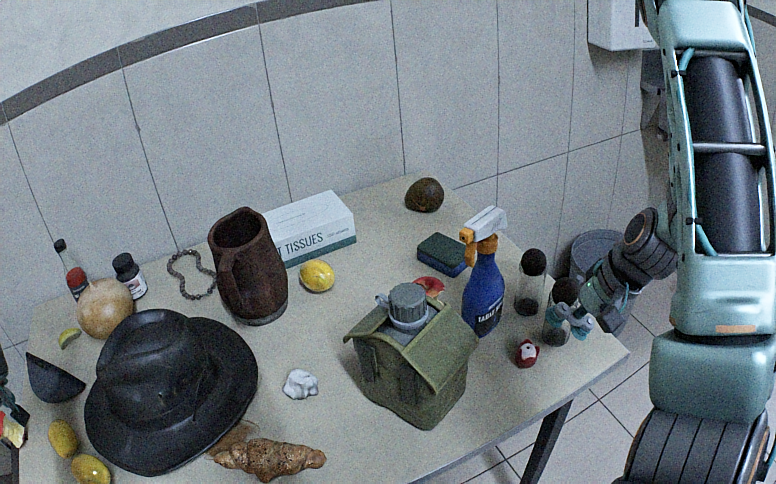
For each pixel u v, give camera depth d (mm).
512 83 1250
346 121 1106
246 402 695
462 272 924
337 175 1171
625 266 531
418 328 595
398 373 606
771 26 1228
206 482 596
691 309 236
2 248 838
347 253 1003
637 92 1502
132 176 938
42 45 689
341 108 1084
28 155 785
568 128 1432
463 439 637
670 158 430
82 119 818
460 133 1263
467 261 693
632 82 1464
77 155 849
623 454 1256
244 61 928
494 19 1120
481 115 1262
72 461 549
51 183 844
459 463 622
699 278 234
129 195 955
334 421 682
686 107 252
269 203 1129
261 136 1034
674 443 236
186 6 808
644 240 483
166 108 901
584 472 1239
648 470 241
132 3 749
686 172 249
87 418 663
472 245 674
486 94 1233
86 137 841
